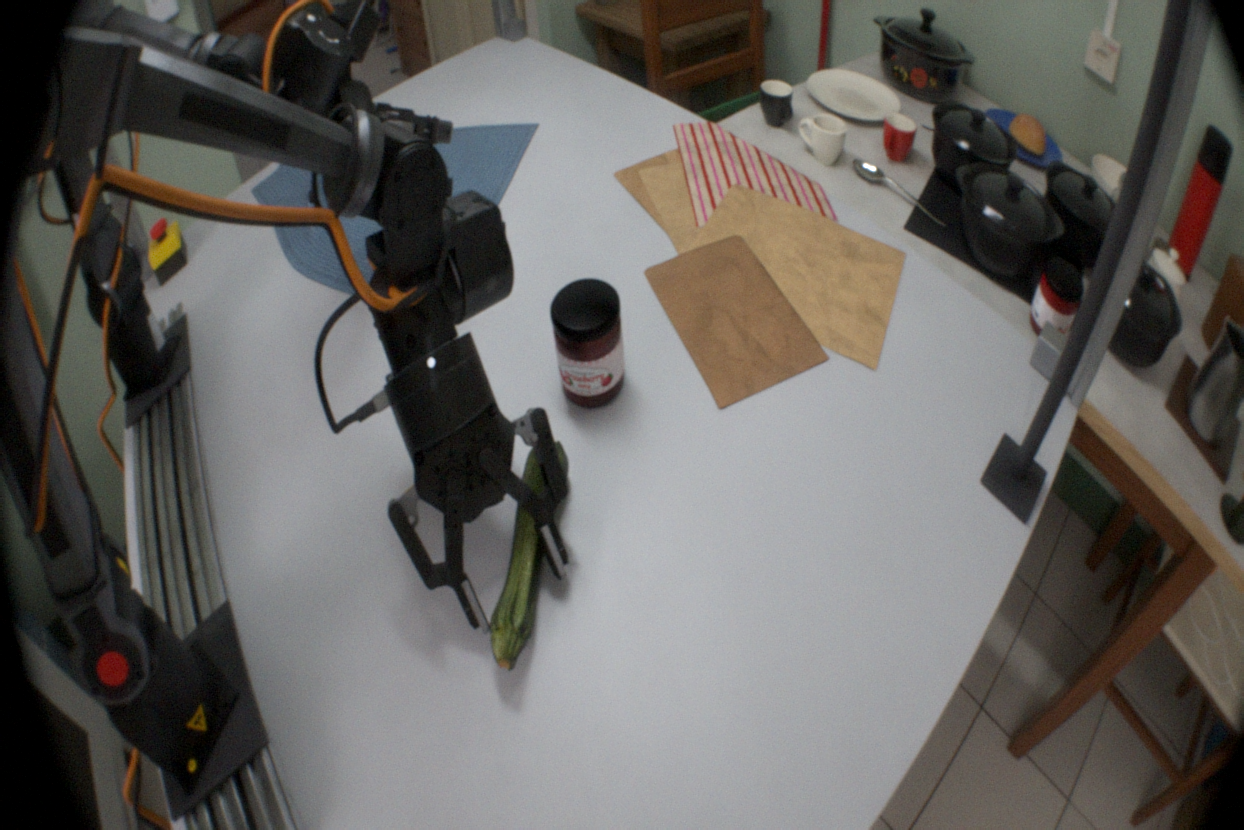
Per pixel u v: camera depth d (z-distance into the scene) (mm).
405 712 404
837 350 597
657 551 480
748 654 426
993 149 794
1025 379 565
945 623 423
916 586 444
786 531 484
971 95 1138
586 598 459
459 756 386
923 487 498
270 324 680
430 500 406
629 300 655
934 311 630
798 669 415
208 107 221
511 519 502
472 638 440
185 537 477
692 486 514
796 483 510
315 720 395
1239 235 697
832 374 580
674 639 436
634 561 476
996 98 1136
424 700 410
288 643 432
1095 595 1218
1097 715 1035
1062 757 1002
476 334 637
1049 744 1028
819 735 385
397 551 486
